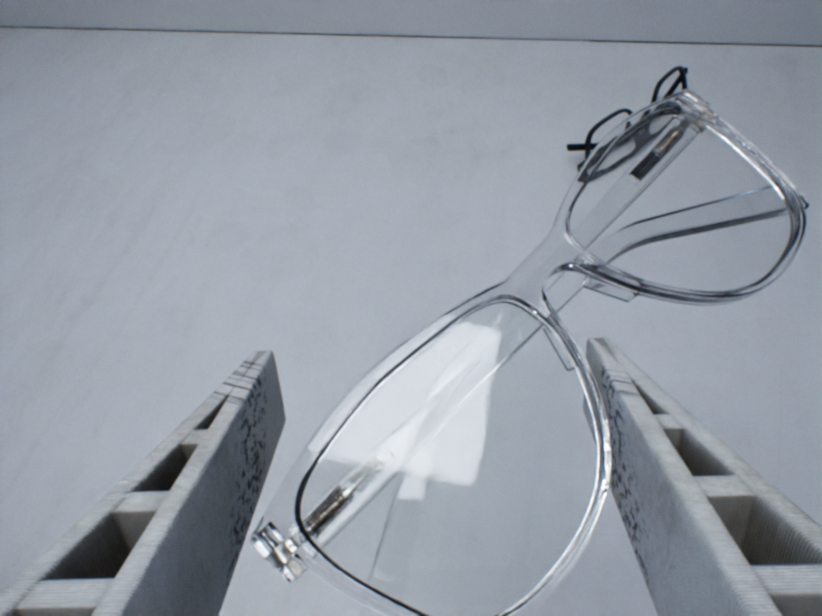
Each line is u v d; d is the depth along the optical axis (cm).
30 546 35.8
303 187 51.7
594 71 56.9
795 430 35.1
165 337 43.9
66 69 67.0
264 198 51.4
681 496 6.8
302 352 41.9
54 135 59.9
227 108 59.5
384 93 58.3
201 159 55.3
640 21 57.2
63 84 65.2
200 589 7.5
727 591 5.7
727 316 40.0
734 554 6.0
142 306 45.8
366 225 48.3
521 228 46.4
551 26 59.5
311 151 54.4
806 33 54.9
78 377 42.6
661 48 57.9
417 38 63.3
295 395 39.9
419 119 55.4
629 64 57.0
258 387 10.2
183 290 46.3
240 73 62.9
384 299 43.8
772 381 37.0
